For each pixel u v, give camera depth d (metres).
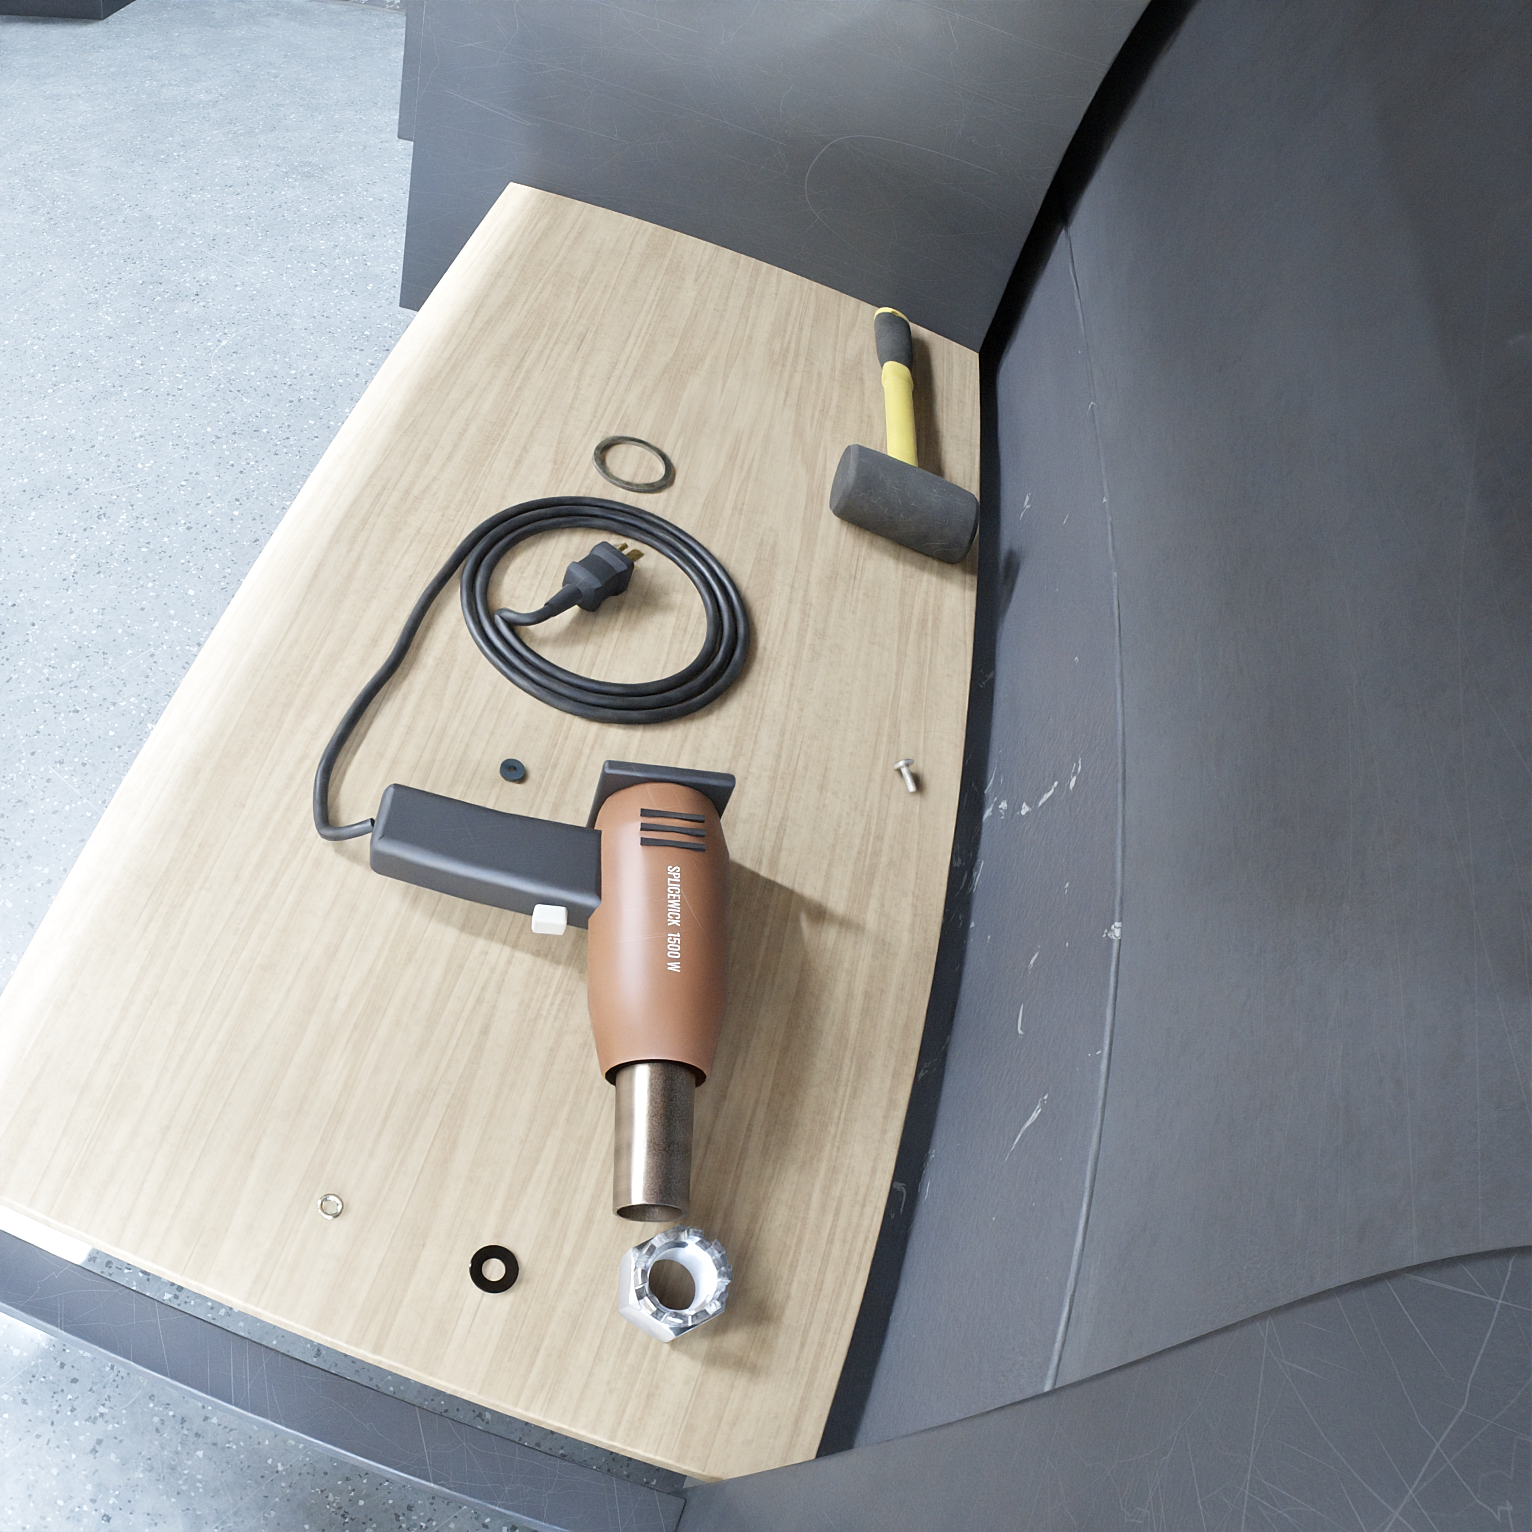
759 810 0.699
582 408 0.848
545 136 0.946
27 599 1.033
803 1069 0.629
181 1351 0.579
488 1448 0.562
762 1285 0.579
